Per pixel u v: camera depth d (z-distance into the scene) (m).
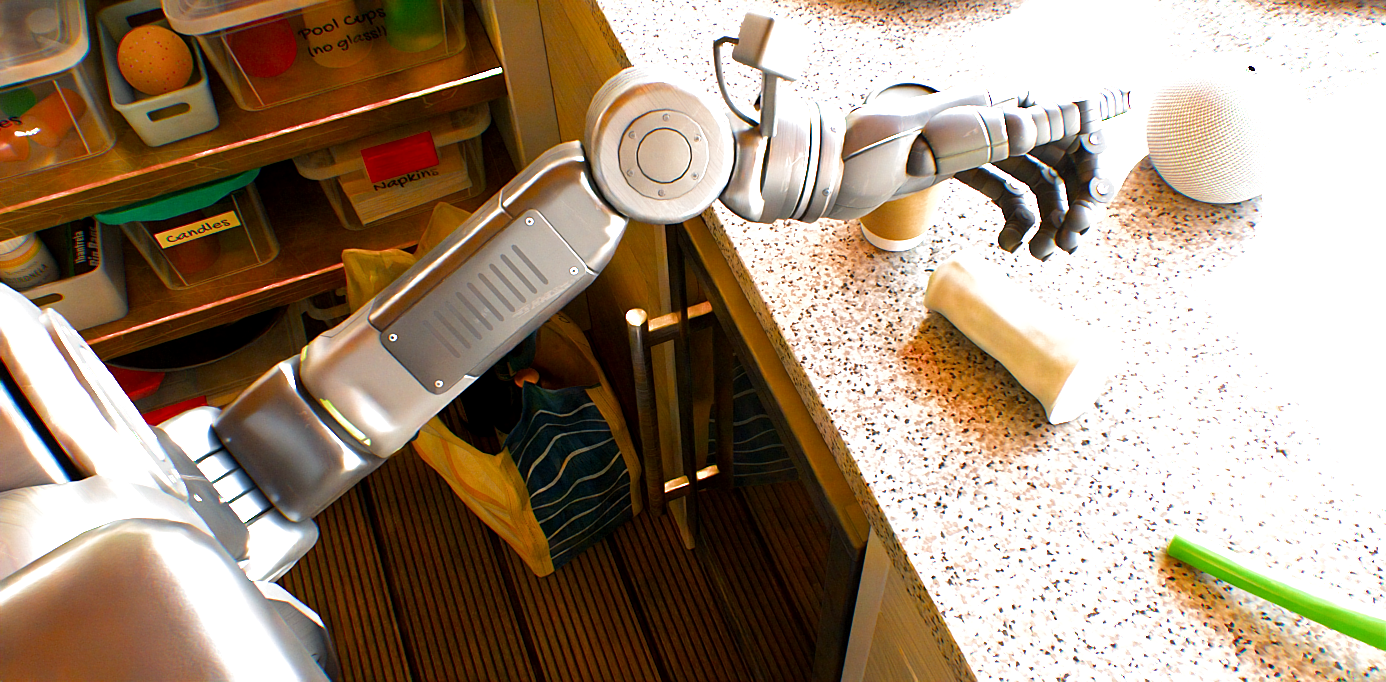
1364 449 0.677
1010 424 0.694
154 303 1.570
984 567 0.641
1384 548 0.640
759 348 0.942
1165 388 0.706
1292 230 0.776
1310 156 0.816
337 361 0.558
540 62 1.463
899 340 0.733
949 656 0.631
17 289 1.560
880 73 0.880
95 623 0.170
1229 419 0.692
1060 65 0.879
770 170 0.549
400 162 1.525
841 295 0.756
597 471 1.515
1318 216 0.783
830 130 0.556
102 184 1.361
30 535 0.216
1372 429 0.685
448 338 0.559
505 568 1.697
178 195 1.430
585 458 1.501
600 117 0.531
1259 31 0.895
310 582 1.665
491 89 1.470
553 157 0.559
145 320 1.554
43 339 0.259
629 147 0.533
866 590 0.851
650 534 1.693
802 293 0.757
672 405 1.396
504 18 1.394
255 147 1.402
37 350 0.252
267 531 0.560
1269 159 0.739
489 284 0.553
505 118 1.627
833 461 0.878
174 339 1.586
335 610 1.638
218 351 1.742
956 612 0.626
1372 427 0.685
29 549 0.213
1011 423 0.695
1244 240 0.773
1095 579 0.634
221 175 1.414
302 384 0.569
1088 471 0.674
